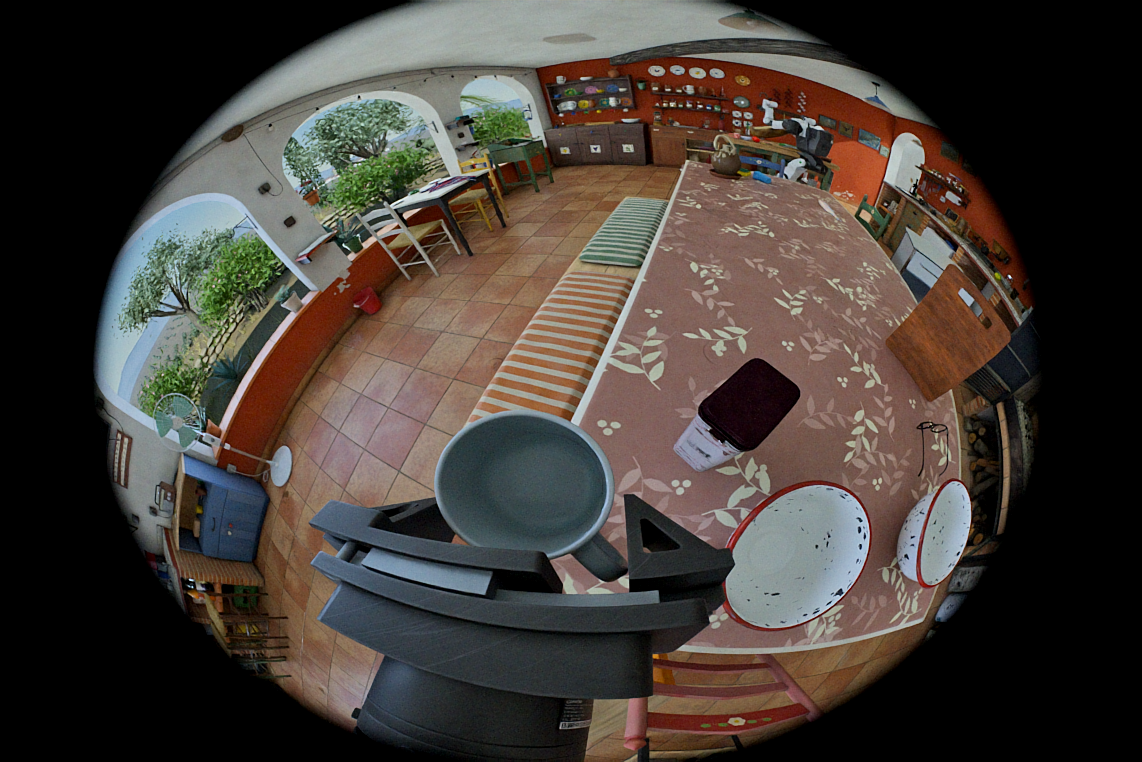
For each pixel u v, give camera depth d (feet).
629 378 1.665
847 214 2.663
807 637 0.548
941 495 0.583
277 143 1.908
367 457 4.367
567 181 10.385
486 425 0.383
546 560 0.190
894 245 5.135
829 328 1.617
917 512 0.605
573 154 11.393
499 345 5.241
